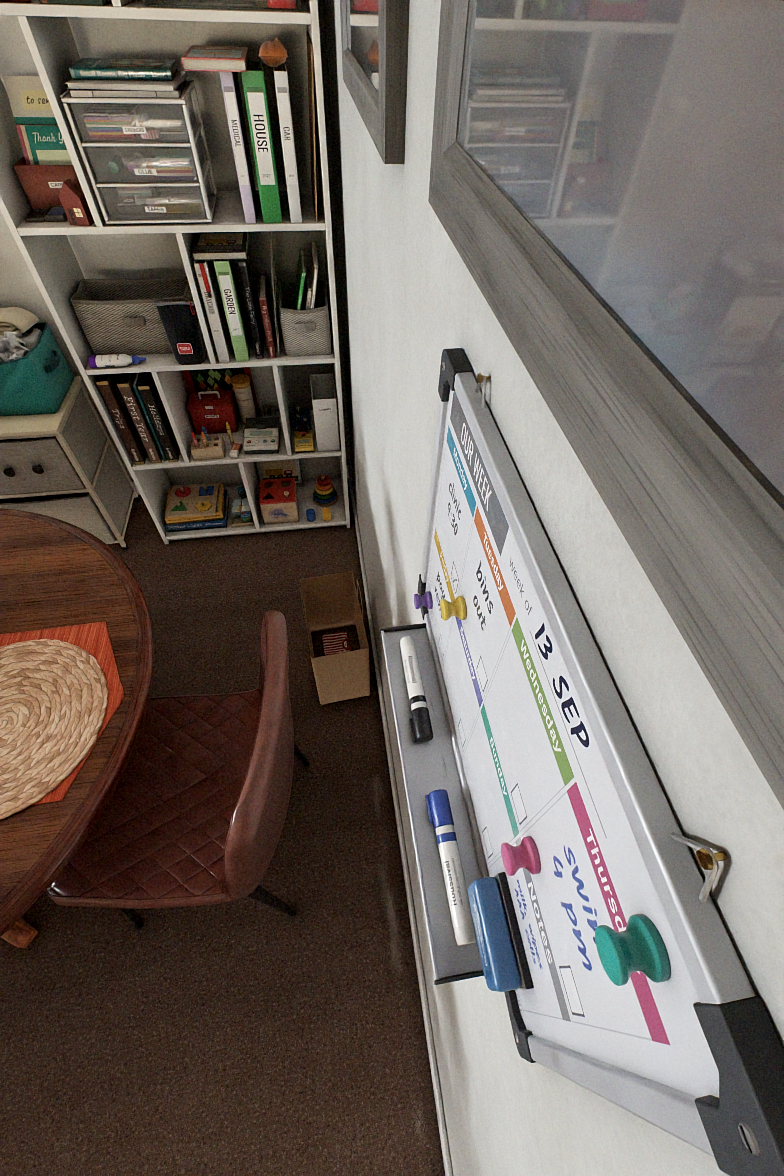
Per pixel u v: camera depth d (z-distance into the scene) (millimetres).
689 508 128
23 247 1306
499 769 374
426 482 588
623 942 186
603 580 218
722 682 123
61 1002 1254
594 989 247
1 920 743
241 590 2060
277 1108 1153
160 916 1370
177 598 2025
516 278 220
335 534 2270
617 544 204
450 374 376
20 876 776
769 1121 135
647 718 195
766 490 112
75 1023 1231
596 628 228
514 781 341
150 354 1643
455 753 509
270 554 2184
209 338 1557
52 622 1061
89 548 1190
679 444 131
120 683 978
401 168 551
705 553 124
